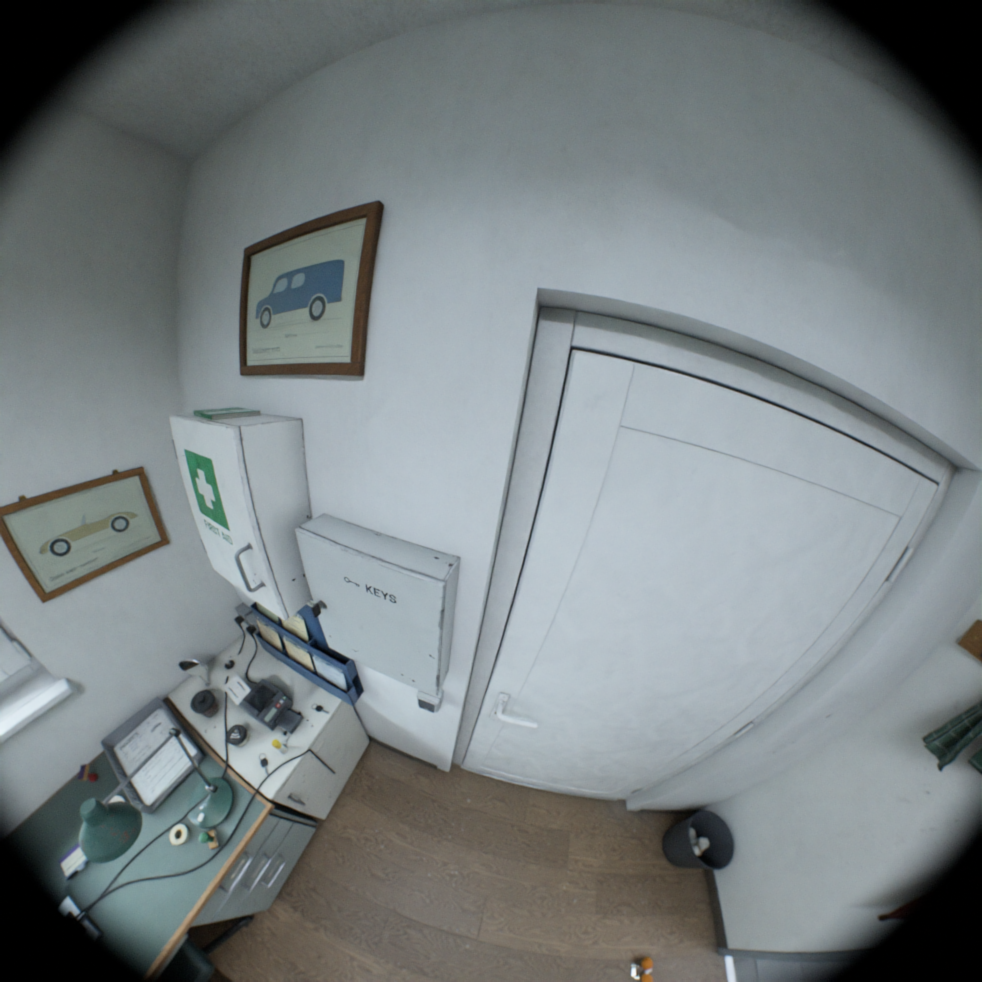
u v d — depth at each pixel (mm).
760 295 207
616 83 136
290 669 846
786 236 164
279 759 528
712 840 546
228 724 555
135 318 355
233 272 371
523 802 914
